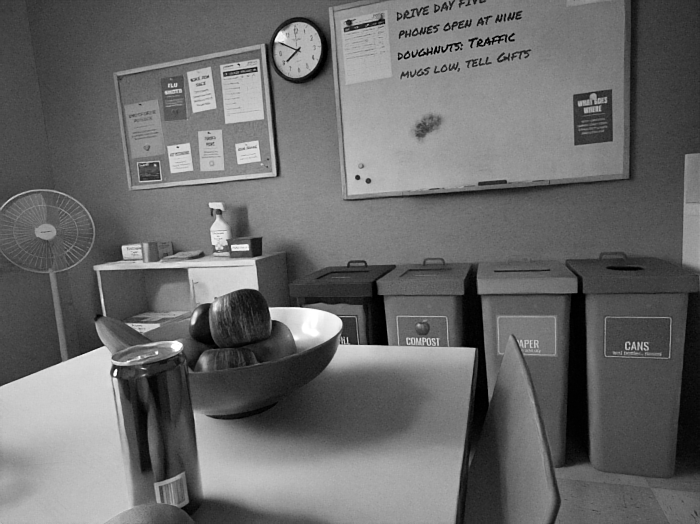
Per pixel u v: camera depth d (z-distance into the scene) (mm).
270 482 422
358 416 541
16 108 2444
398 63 1974
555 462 1622
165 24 2283
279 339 620
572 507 1421
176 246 2459
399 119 2008
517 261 1916
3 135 2375
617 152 1784
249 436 512
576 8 1753
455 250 2032
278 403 594
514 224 1945
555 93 1816
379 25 1972
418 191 1967
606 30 1735
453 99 1930
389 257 2125
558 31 1782
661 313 1438
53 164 2620
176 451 360
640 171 1781
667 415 1486
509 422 479
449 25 1892
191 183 2351
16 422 593
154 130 2377
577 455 1697
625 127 1759
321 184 2169
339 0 2018
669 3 1676
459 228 2013
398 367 693
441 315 1641
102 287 2265
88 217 2603
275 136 2201
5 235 2370
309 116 2137
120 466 468
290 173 2206
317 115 2125
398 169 2041
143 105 2374
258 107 2190
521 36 1821
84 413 606
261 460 461
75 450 508
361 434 498
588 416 1617
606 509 1401
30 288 2489
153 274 2517
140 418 346
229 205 2329
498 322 1589
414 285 1642
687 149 1726
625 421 1529
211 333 548
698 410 1678
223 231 2220
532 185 1832
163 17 2280
